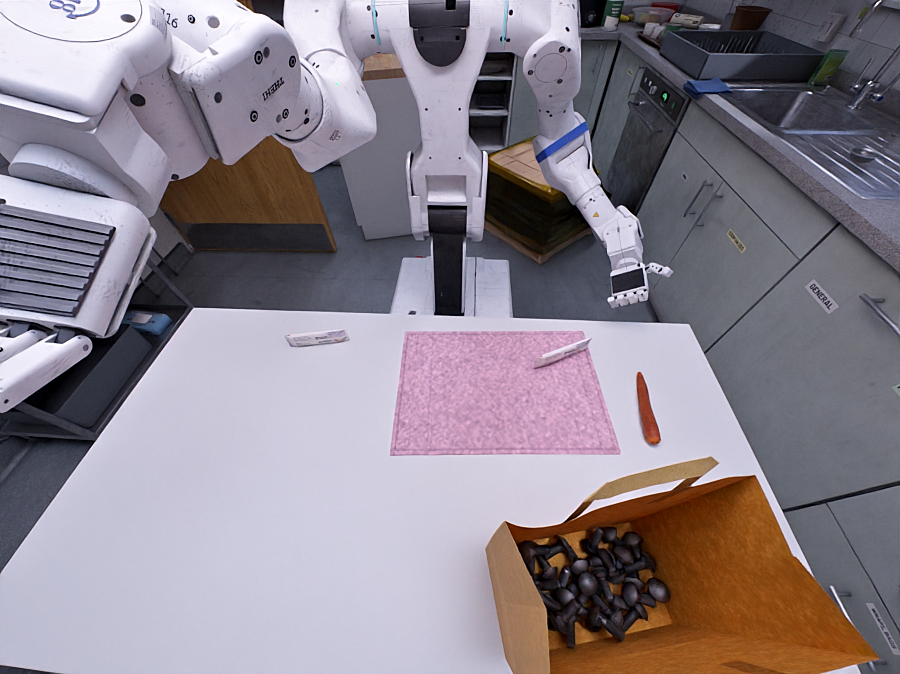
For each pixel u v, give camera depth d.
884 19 1.200
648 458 0.627
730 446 0.637
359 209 2.089
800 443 0.932
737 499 0.344
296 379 0.755
